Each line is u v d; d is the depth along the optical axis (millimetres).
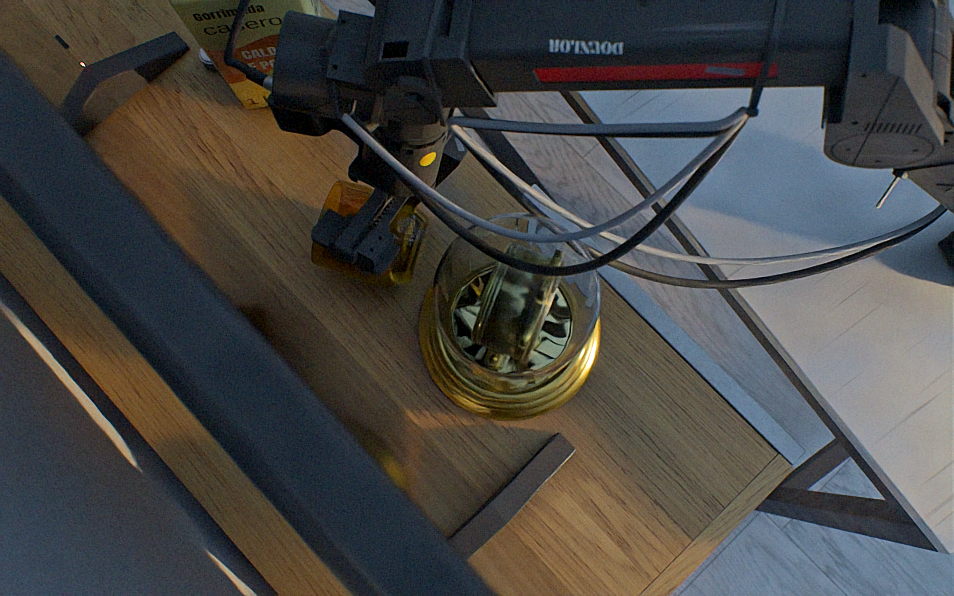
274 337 290
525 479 678
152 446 718
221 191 761
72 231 263
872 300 705
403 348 732
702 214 721
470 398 697
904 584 1175
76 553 502
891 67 357
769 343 721
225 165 766
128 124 583
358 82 499
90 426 681
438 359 701
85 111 369
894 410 688
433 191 519
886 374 693
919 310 703
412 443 452
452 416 721
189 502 735
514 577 336
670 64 410
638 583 693
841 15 372
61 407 661
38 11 798
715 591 1175
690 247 742
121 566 537
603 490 708
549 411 710
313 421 251
